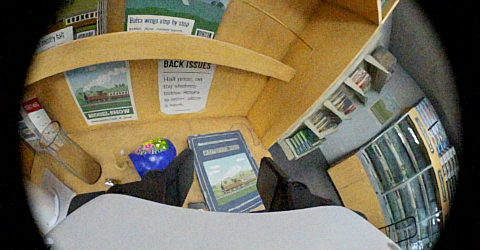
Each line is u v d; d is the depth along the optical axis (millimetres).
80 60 75
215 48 213
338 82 1015
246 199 352
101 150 244
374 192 1163
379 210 1024
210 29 215
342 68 244
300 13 246
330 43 248
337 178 1764
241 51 242
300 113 389
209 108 485
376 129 1380
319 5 219
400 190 765
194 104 430
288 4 216
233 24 241
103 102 222
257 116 572
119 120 304
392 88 1002
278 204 66
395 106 1017
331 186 1854
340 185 1709
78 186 147
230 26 244
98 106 217
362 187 1357
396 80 900
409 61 494
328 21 224
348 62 224
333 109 1138
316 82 322
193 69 312
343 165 1672
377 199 1097
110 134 286
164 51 170
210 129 494
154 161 249
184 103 403
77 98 149
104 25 87
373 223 1056
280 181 69
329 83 288
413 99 694
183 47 182
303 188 63
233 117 595
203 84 374
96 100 201
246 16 230
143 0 96
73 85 119
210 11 177
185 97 384
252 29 270
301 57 342
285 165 1663
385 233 796
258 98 550
